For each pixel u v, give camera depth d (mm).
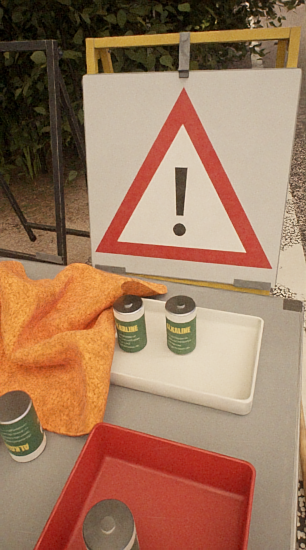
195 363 431
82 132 2326
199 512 309
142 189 1211
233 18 5233
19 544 303
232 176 1123
